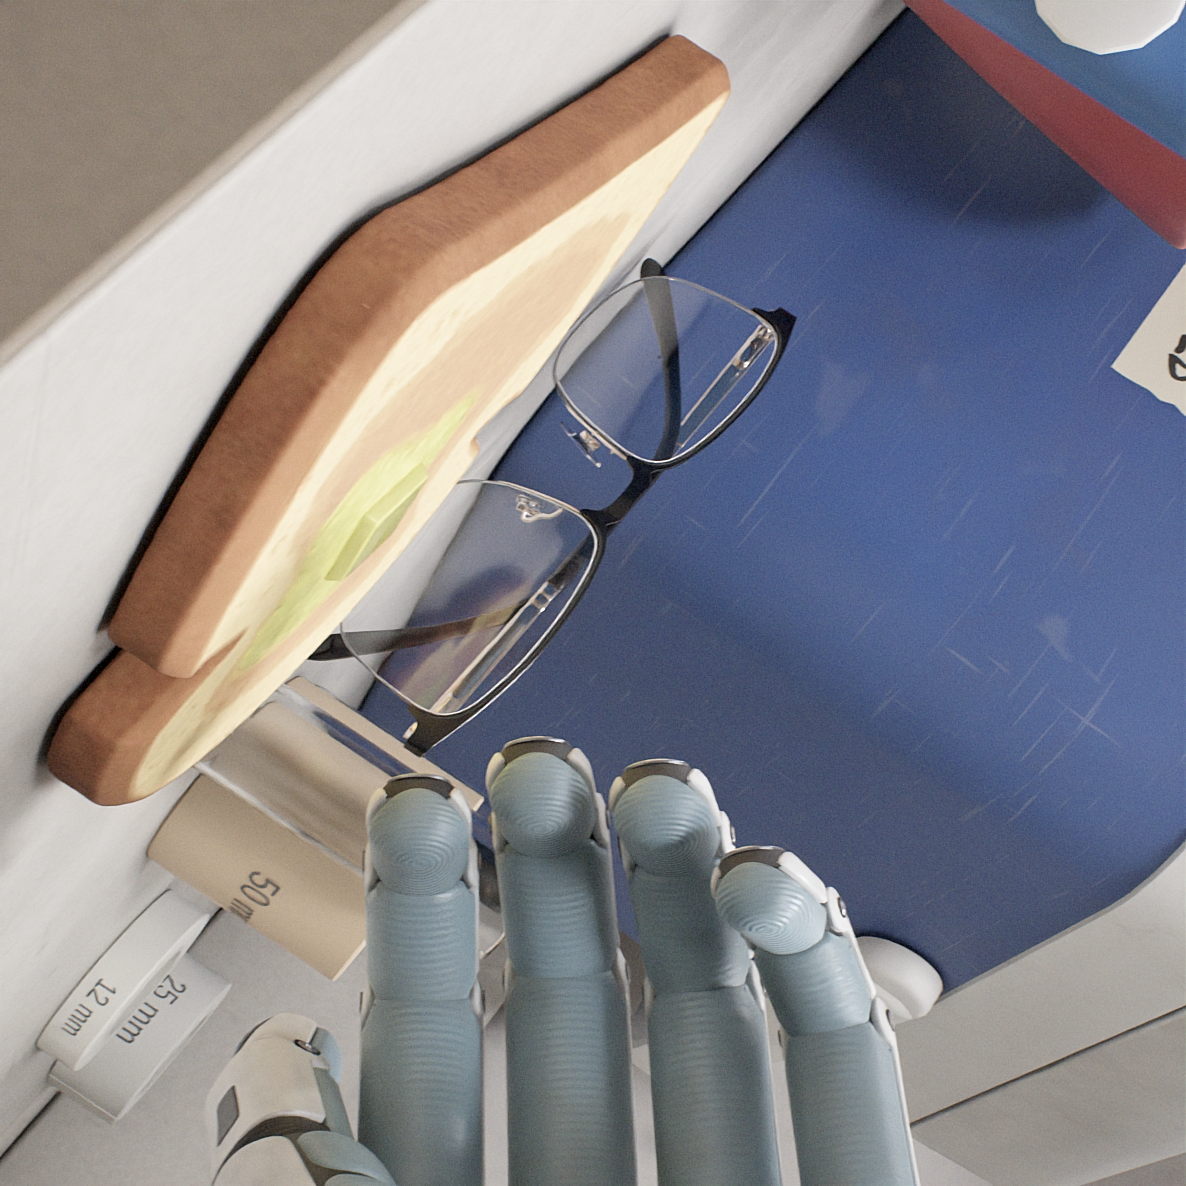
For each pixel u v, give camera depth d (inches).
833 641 19.99
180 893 23.55
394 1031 12.06
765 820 22.71
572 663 22.43
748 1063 11.83
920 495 20.30
